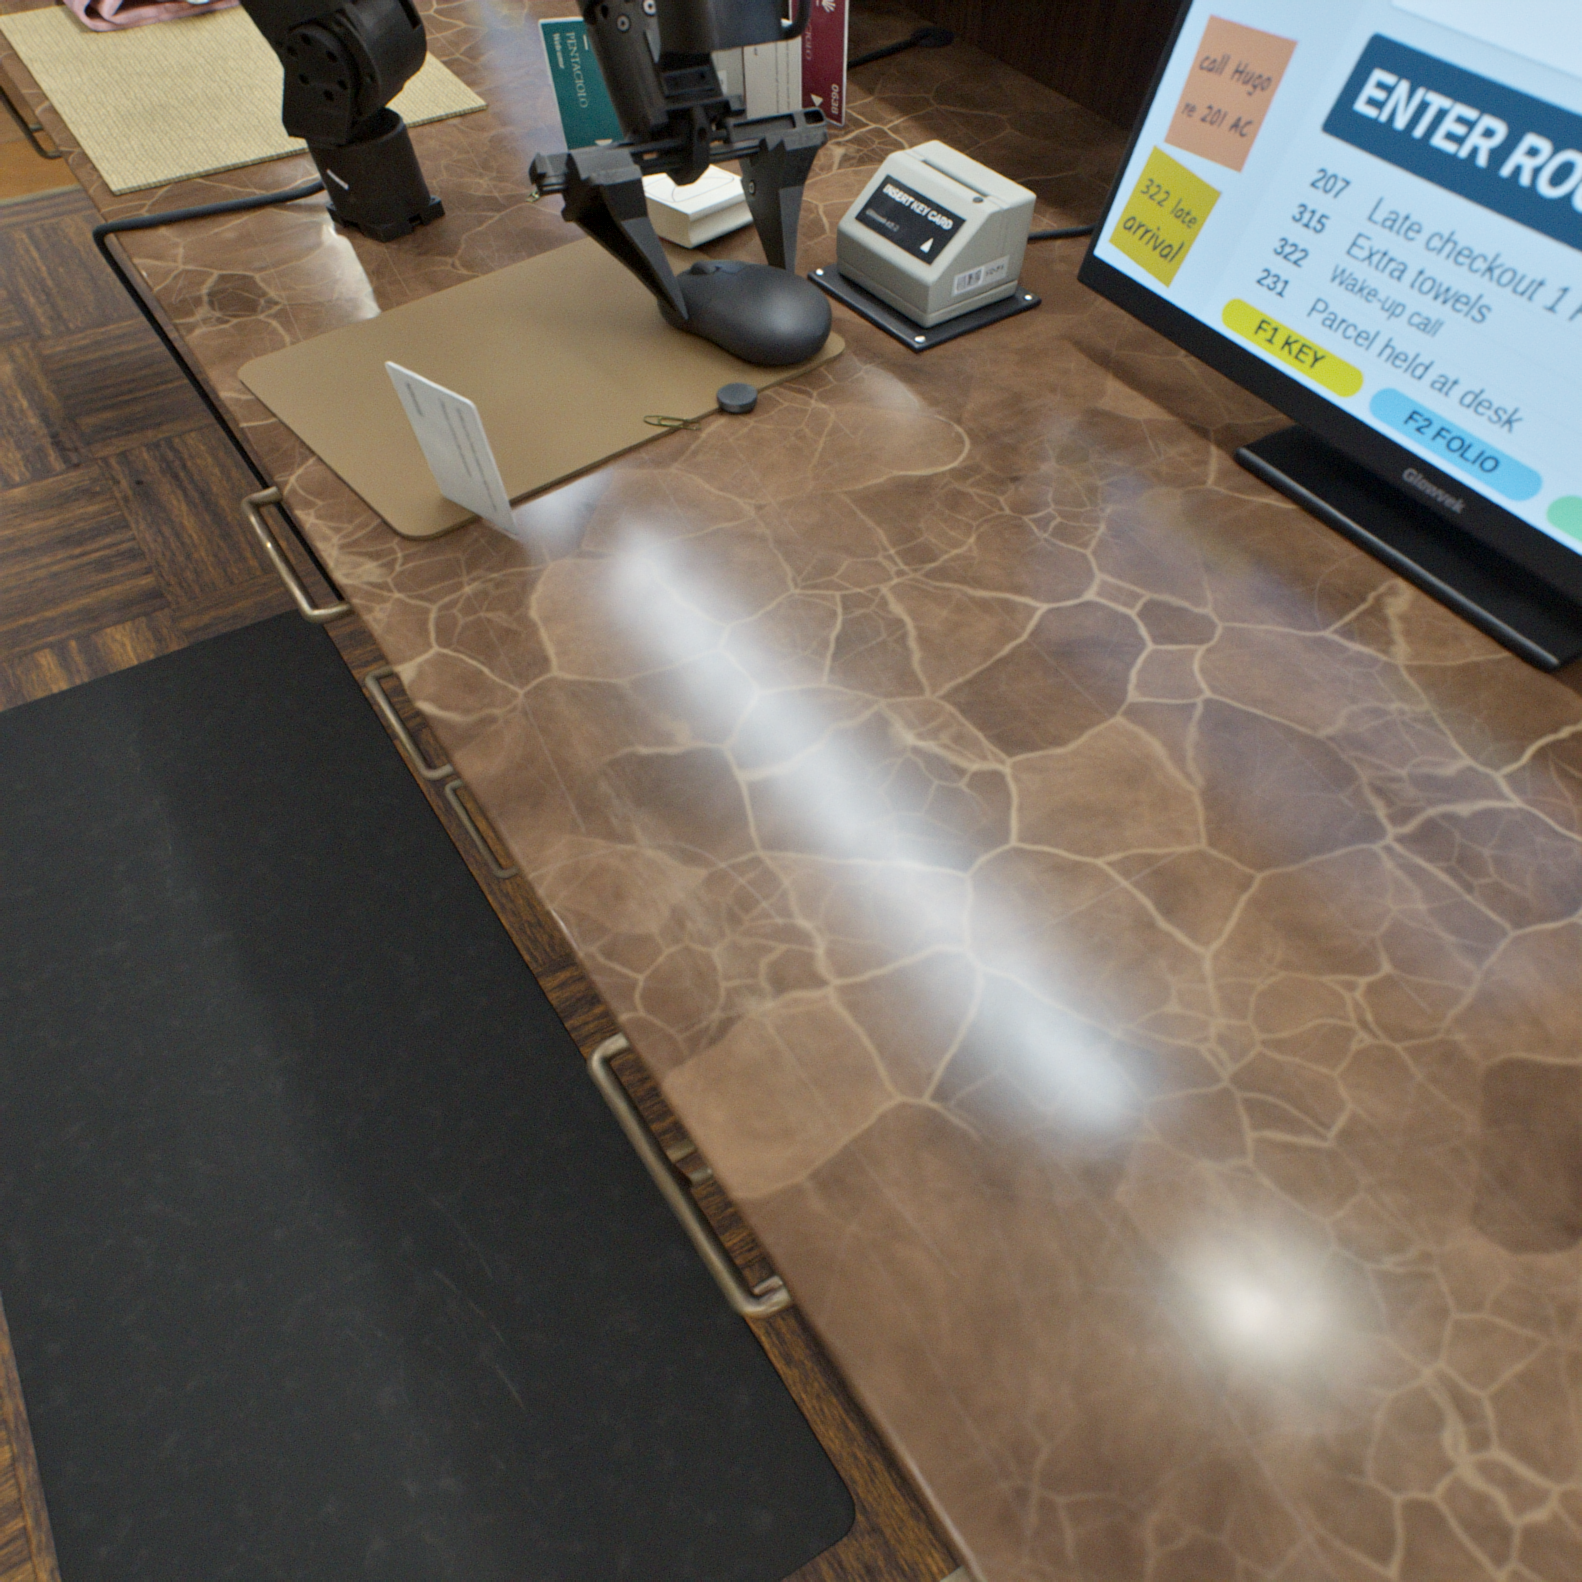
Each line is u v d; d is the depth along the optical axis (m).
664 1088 0.352
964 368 0.572
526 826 0.411
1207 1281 0.316
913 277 0.564
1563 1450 0.291
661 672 0.454
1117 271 0.531
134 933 1.351
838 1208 0.329
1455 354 0.418
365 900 1.373
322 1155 1.189
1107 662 0.453
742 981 0.373
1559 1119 0.341
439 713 0.443
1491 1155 0.335
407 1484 1.013
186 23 0.817
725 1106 0.348
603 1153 1.187
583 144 0.695
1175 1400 0.299
